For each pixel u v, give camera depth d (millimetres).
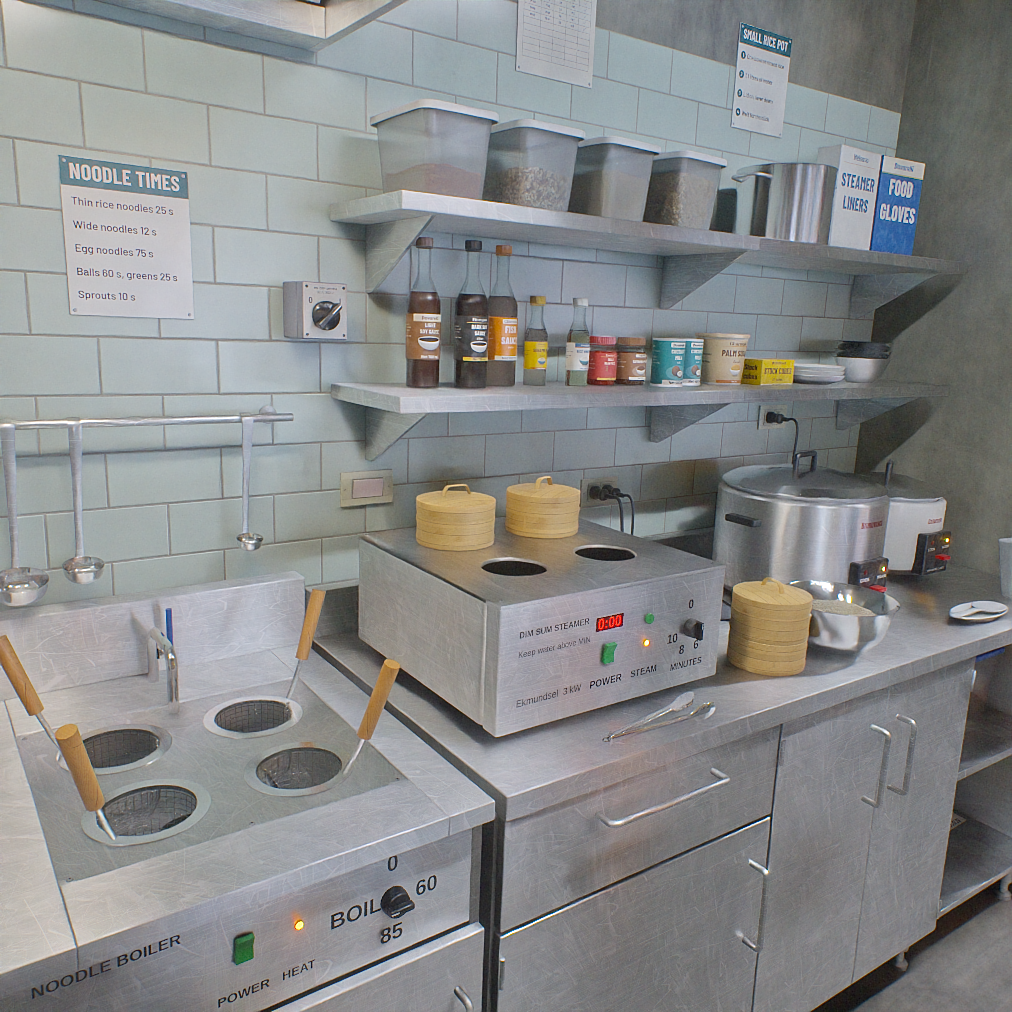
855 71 2470
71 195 1429
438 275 1842
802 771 1661
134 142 1470
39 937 928
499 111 1850
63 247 1440
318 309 1591
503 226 1650
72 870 1043
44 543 1509
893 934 2002
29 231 1409
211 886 1015
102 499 1548
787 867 1695
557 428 2106
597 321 2113
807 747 1655
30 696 1271
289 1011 1102
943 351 2577
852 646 1766
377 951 1184
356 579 1870
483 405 1612
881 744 1816
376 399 1584
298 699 1517
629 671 1496
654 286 2197
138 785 1225
